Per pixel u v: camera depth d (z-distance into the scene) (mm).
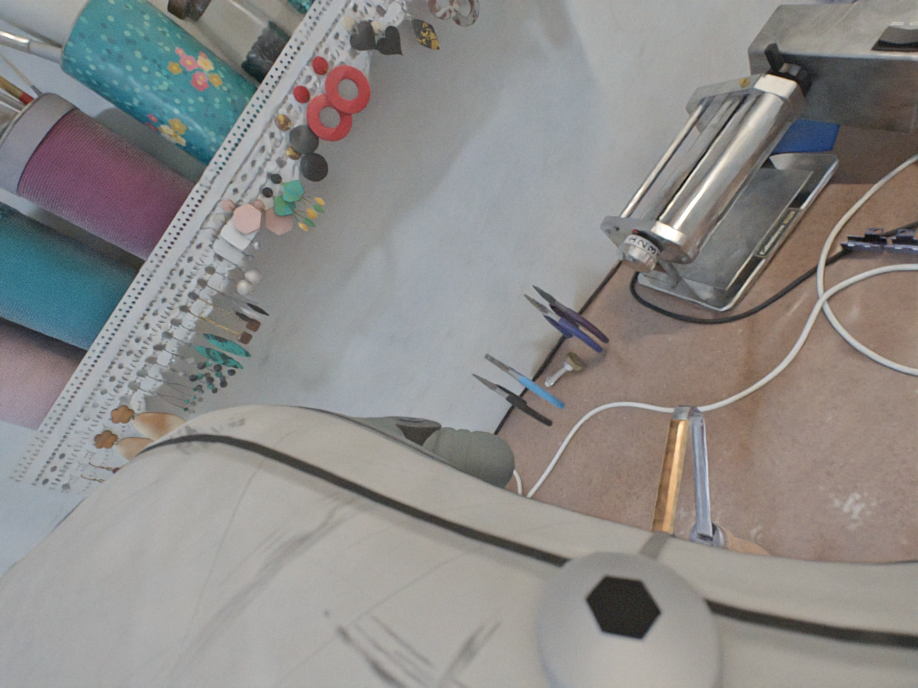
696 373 498
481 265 584
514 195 569
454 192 535
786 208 497
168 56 323
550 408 621
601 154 602
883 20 394
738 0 607
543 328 663
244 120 353
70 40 301
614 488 504
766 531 390
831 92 442
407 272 546
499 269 598
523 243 599
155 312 450
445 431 101
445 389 628
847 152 492
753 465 420
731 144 444
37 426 371
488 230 571
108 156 333
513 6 491
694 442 315
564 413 600
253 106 357
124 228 348
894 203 436
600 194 623
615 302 625
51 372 365
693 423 316
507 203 569
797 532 375
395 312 557
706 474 309
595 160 601
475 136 523
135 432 481
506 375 665
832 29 416
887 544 336
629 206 512
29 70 356
